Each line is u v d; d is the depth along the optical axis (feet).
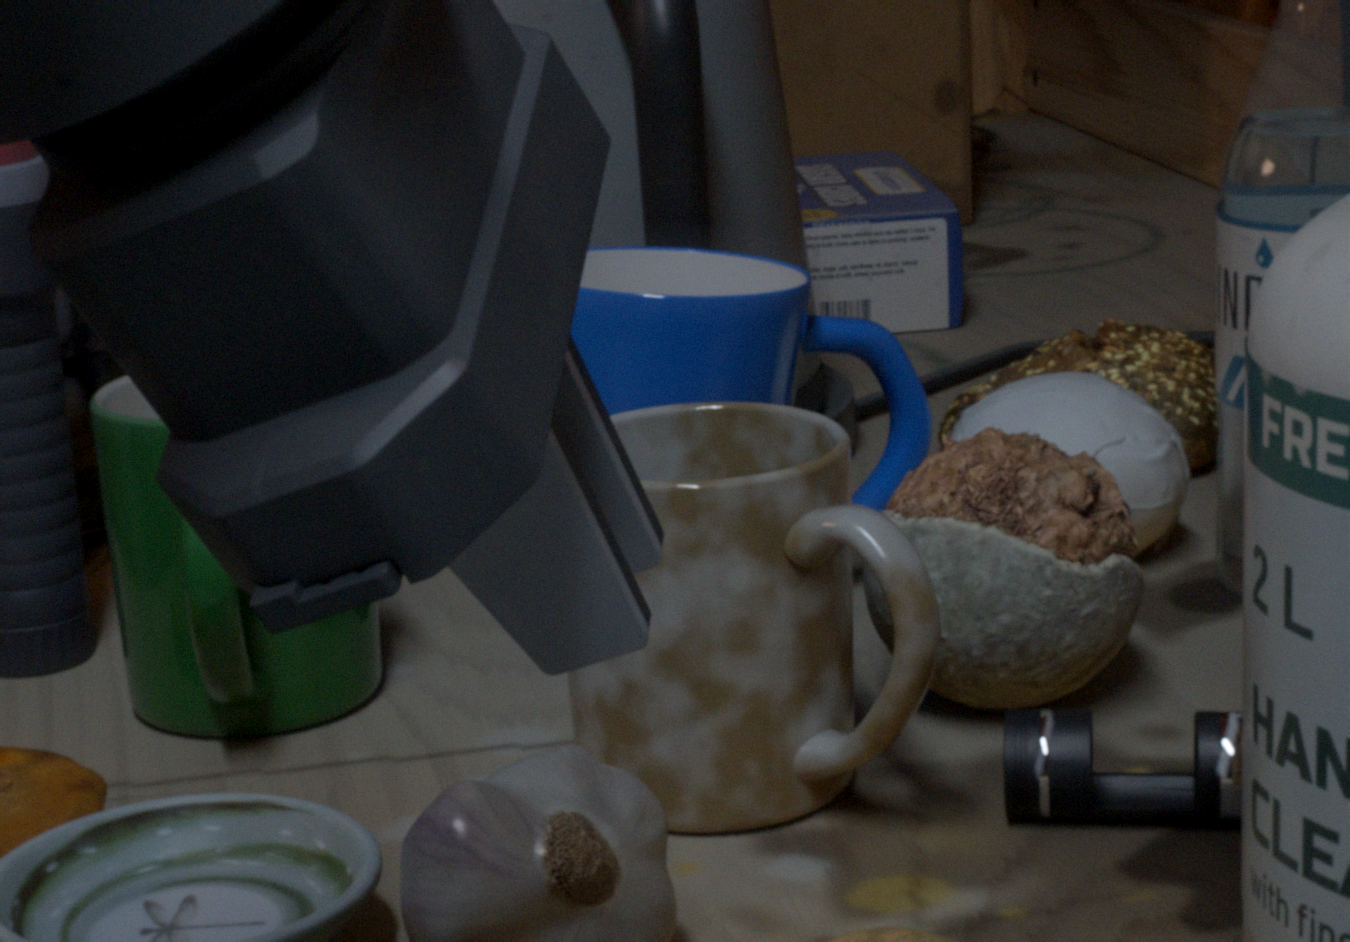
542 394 1.383
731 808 2.371
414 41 1.386
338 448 1.302
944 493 2.541
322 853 2.269
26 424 2.798
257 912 2.221
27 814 2.374
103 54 1.226
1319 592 1.807
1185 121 5.138
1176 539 3.104
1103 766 2.491
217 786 2.555
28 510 2.819
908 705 2.305
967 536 2.499
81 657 2.892
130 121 1.317
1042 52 5.864
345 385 1.334
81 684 2.837
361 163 1.293
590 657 1.571
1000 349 3.879
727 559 2.305
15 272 2.748
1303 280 1.814
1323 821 1.845
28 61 1.230
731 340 2.720
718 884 2.294
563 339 1.427
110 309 1.320
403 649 2.888
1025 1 5.947
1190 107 5.107
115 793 2.551
